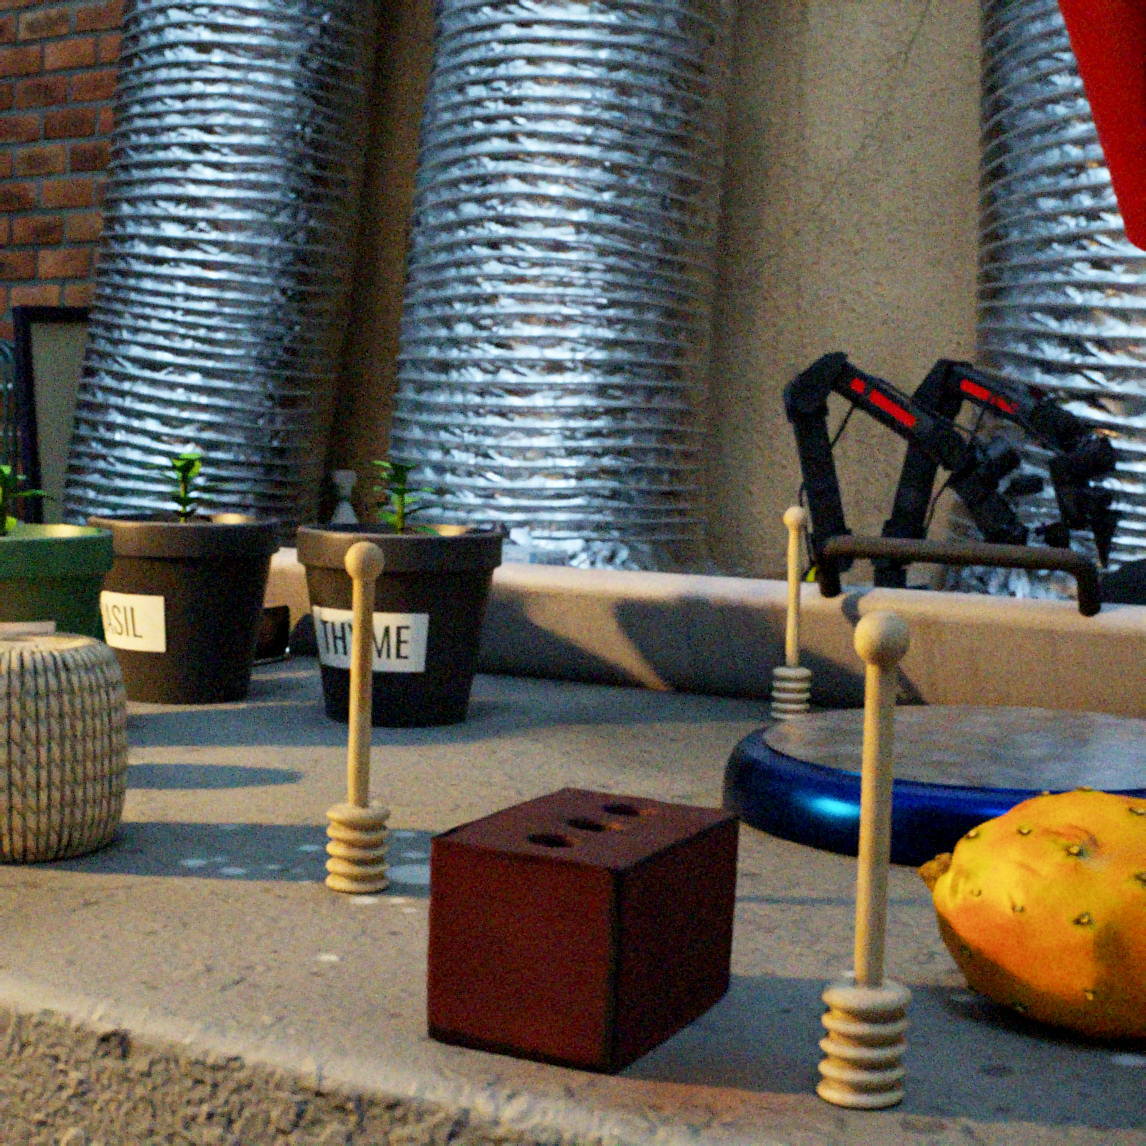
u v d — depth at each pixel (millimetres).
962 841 467
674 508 3778
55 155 5225
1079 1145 379
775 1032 454
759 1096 408
